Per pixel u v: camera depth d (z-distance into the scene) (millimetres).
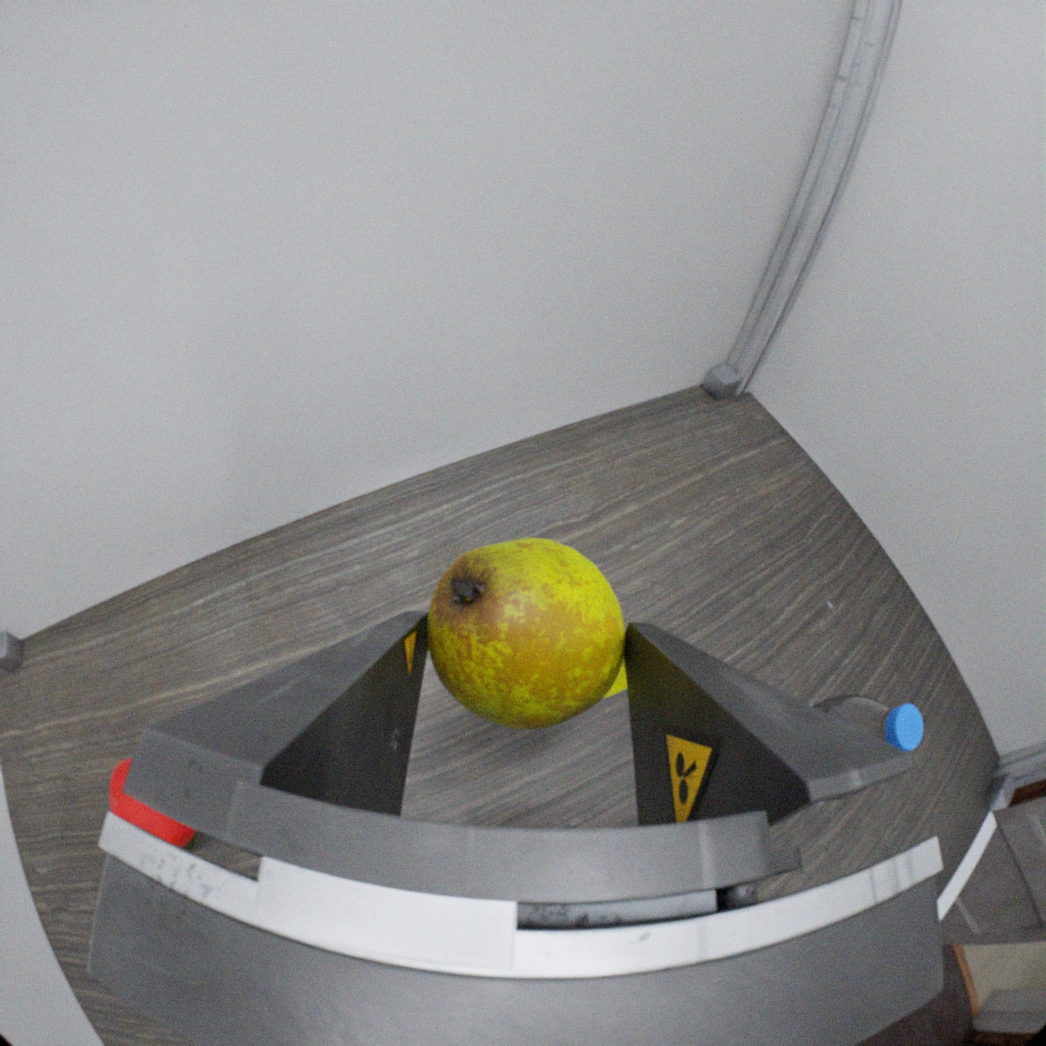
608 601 122
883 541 376
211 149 122
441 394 320
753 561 358
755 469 418
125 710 234
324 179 164
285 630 293
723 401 472
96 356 158
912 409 304
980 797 219
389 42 119
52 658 237
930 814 222
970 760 244
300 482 315
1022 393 192
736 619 327
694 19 140
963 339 231
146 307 160
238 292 186
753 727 55
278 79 112
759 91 195
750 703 65
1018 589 229
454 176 194
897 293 273
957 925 470
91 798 187
